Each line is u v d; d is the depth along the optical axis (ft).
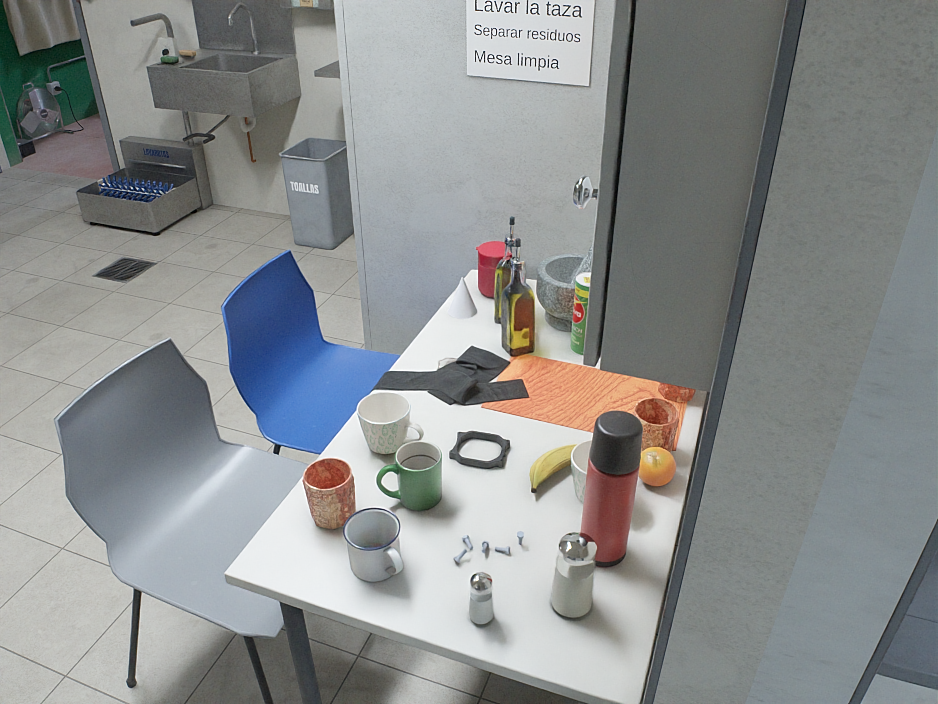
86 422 5.055
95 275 12.137
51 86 18.253
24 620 6.631
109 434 5.252
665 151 2.292
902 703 3.013
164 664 6.281
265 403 6.545
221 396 9.416
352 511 4.287
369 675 6.206
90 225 13.815
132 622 5.650
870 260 1.856
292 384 6.927
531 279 6.817
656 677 2.961
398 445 4.716
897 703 3.023
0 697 5.997
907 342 1.927
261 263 12.435
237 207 14.407
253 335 6.461
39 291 11.730
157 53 13.247
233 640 6.484
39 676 6.166
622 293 2.593
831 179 1.792
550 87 5.866
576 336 5.597
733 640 2.705
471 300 6.121
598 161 6.036
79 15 13.367
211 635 6.525
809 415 2.136
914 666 2.914
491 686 6.116
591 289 2.632
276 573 3.973
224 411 9.163
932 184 1.716
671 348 2.634
